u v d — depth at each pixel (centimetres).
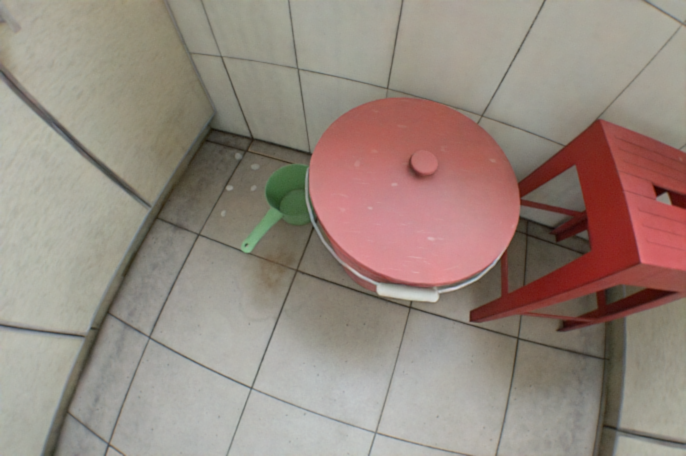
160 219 74.8
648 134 39.2
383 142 43.7
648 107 35.3
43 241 38.3
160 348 60.4
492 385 58.8
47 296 40.5
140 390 55.8
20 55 26.1
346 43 48.1
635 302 42.6
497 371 60.1
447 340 63.3
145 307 64.3
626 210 28.5
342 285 68.7
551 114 45.8
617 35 29.3
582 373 58.9
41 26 27.3
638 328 49.8
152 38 48.3
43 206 37.1
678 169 31.5
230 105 74.8
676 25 23.5
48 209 38.1
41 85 30.9
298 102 66.2
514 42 37.5
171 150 65.9
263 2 44.5
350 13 42.6
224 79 65.9
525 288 47.0
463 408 56.8
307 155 84.5
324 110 66.1
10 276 32.7
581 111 42.5
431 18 39.2
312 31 47.7
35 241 36.7
